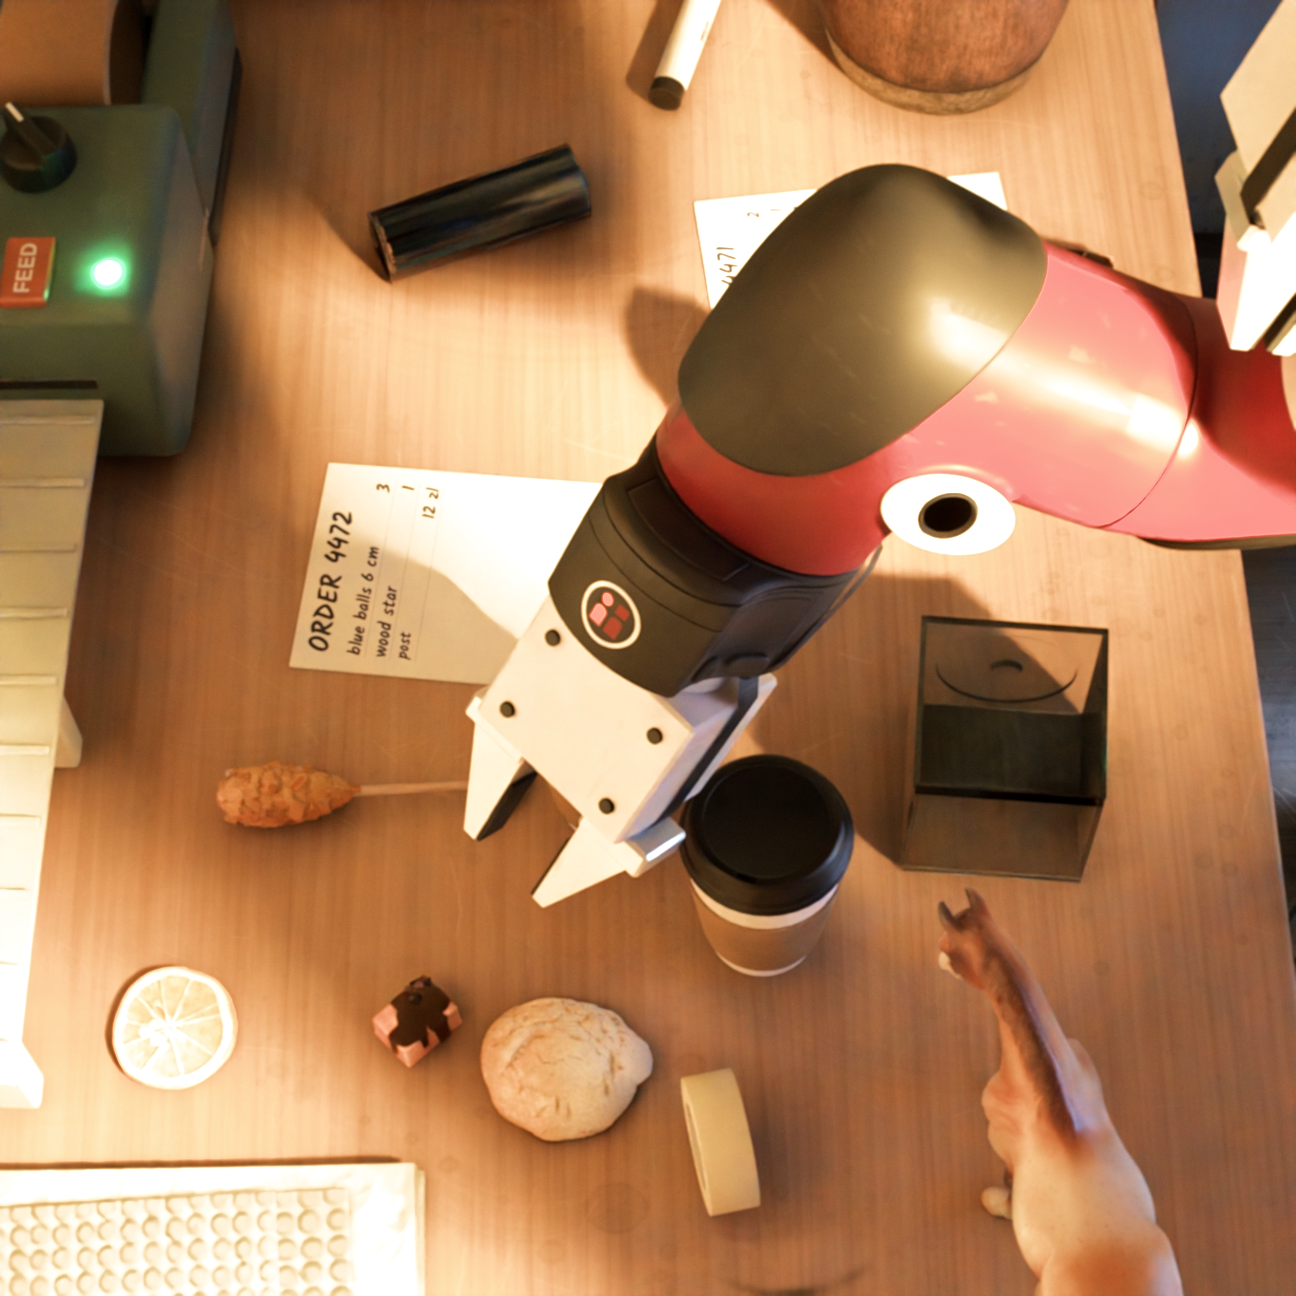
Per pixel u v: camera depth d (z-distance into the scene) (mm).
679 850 1029
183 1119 1077
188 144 1211
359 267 1280
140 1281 1032
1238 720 1157
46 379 1158
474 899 1122
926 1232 1050
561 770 966
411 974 1106
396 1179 1052
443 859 1131
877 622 1183
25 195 1148
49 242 1129
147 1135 1073
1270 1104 1073
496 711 975
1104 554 1198
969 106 1311
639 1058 1076
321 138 1318
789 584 889
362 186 1303
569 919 1117
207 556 1204
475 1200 1059
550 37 1348
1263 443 857
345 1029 1095
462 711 1165
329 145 1316
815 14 1353
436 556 1201
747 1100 1078
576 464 1224
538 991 1102
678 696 938
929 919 1115
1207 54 2072
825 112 1321
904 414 836
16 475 1153
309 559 1202
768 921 1026
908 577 1193
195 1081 1081
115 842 1137
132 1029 1093
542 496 1215
